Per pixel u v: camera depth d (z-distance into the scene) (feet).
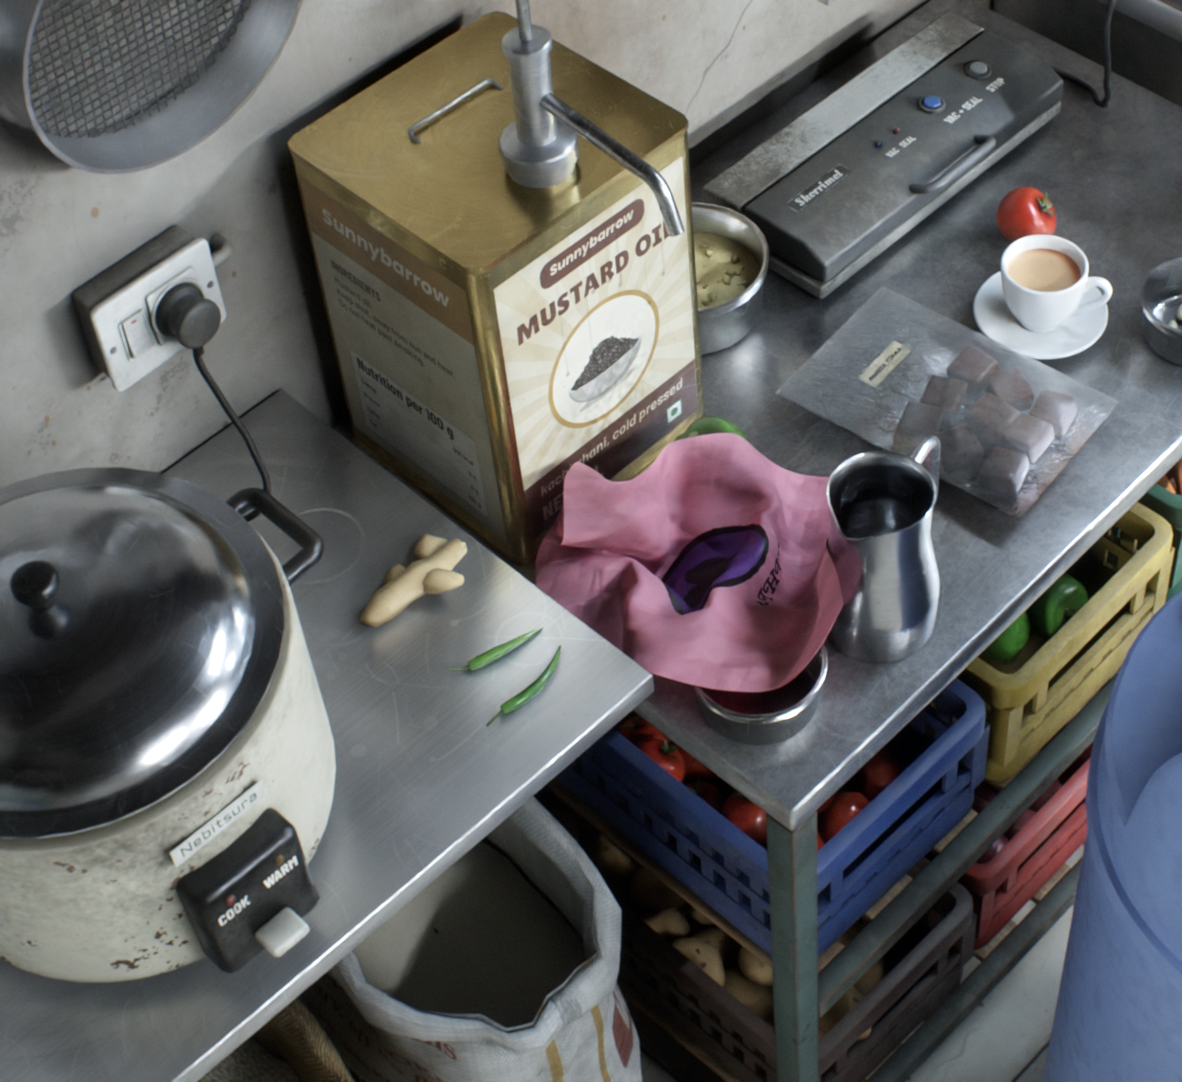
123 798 4.473
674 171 5.767
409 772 5.361
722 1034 7.321
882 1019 7.356
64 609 4.660
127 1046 4.828
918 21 7.873
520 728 5.448
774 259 6.909
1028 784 6.998
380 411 6.235
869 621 5.750
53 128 5.195
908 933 7.826
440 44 5.987
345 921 5.064
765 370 6.667
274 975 4.962
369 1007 5.848
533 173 5.501
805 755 5.687
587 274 5.696
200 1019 4.880
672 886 6.783
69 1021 4.872
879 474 5.762
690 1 6.915
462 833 5.234
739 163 7.029
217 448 6.138
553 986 6.282
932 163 7.031
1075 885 7.995
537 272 5.527
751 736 5.667
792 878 5.797
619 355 5.993
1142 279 6.904
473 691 5.531
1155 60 7.883
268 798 4.764
